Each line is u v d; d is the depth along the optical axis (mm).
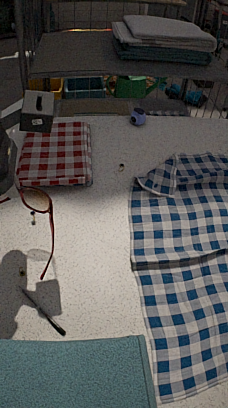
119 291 551
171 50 939
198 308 532
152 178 714
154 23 960
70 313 515
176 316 521
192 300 543
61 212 664
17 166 750
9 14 3775
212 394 417
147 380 343
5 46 3544
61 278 560
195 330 502
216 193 731
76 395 325
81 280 561
